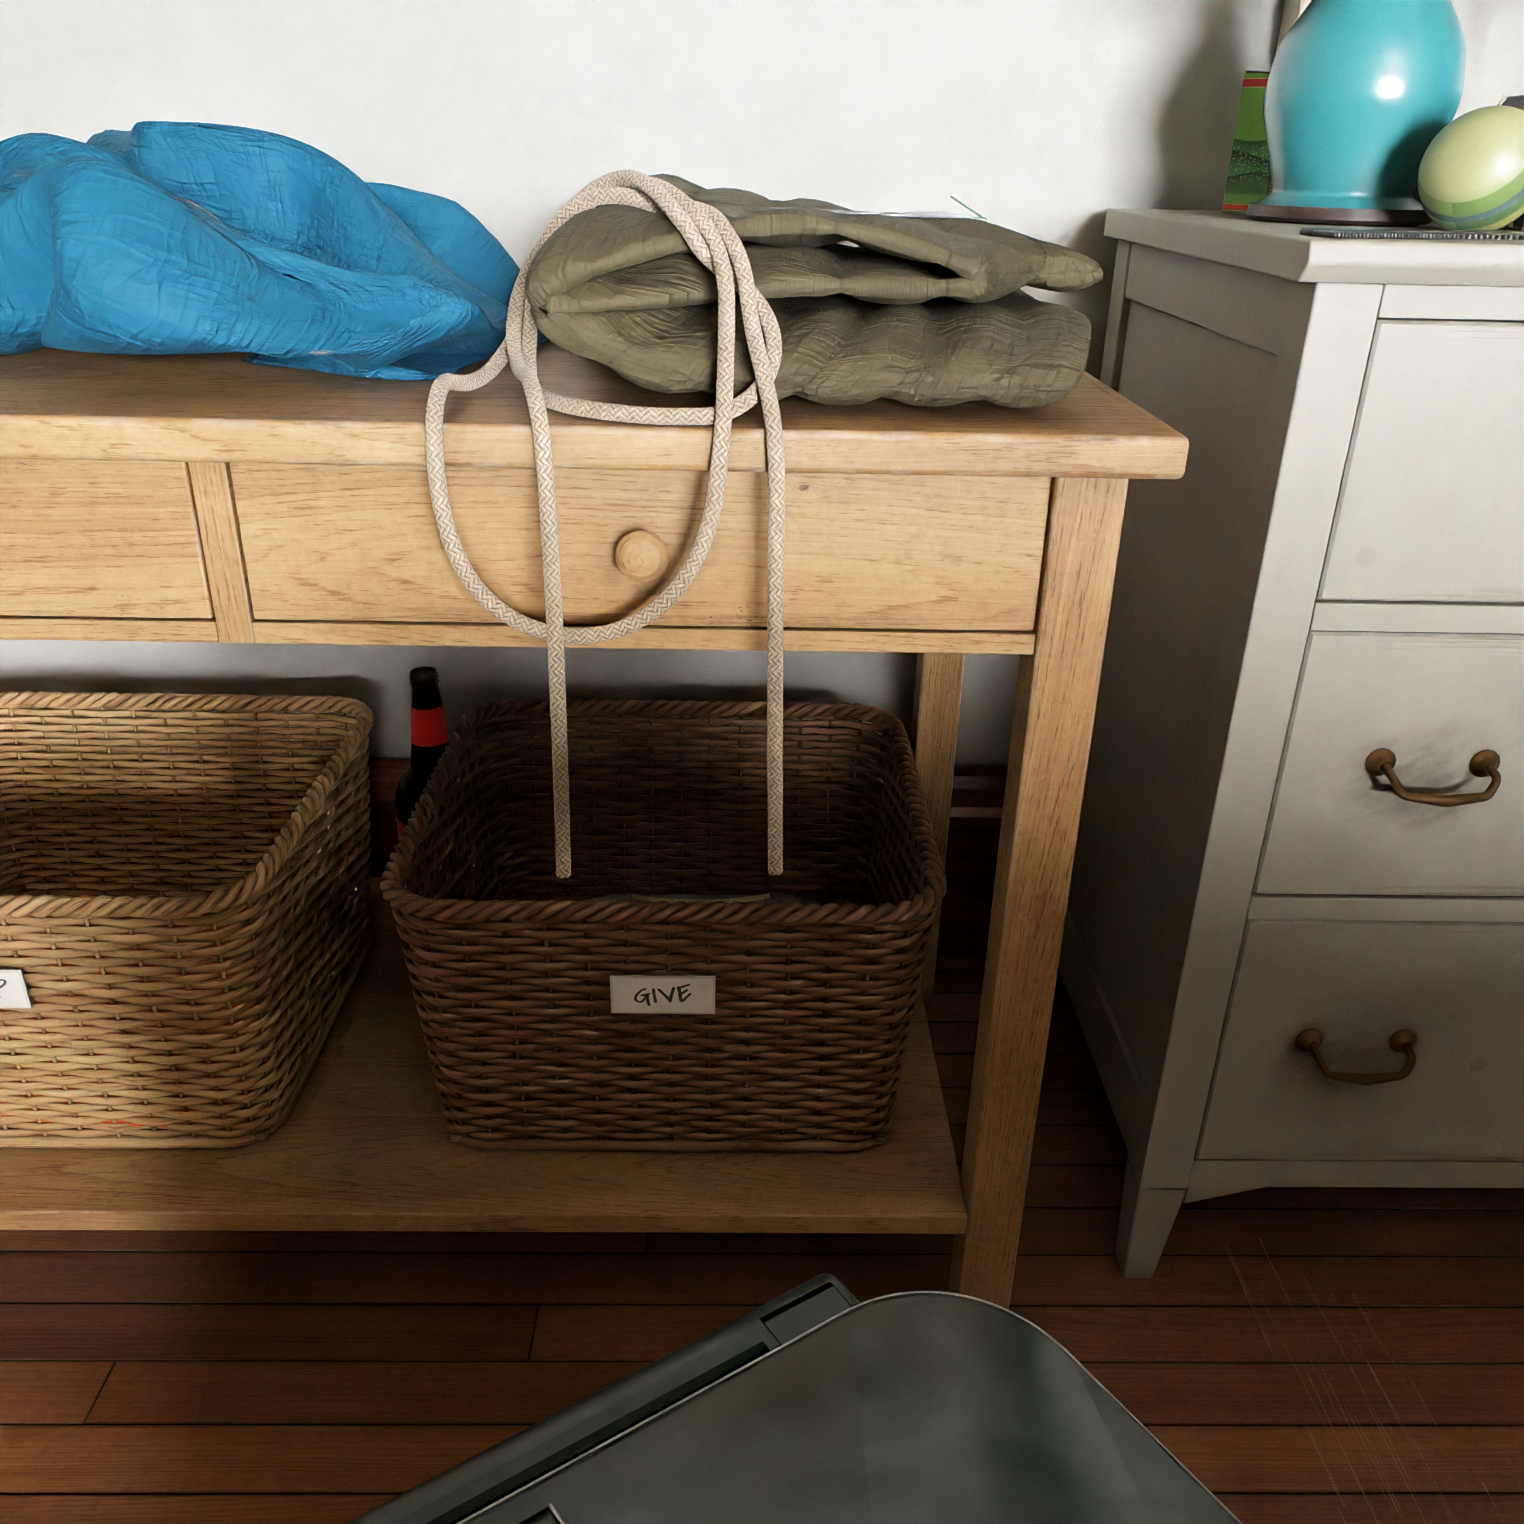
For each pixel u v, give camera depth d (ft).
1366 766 2.998
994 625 2.620
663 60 3.764
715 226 2.404
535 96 3.801
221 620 2.591
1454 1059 3.391
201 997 3.198
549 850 4.374
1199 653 3.229
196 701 4.155
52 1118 3.418
